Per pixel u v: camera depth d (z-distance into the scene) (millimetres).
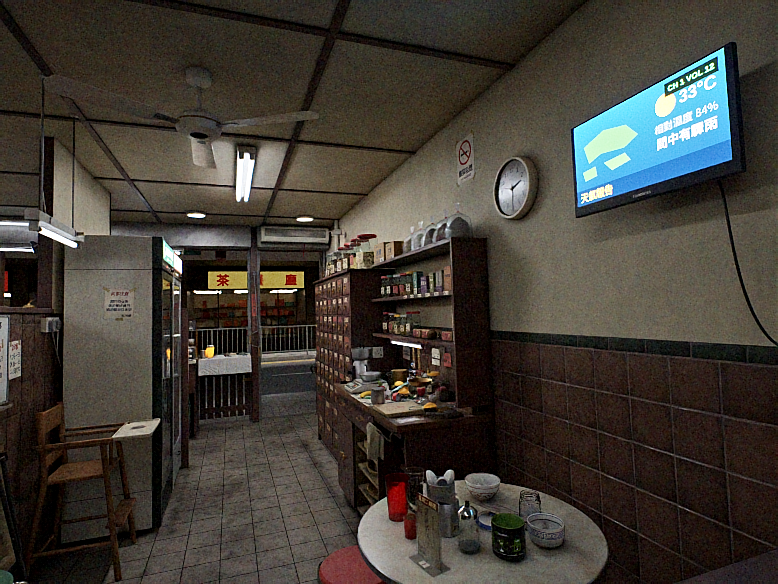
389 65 2114
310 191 4235
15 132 2735
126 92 2291
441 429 2227
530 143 2037
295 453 4469
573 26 1777
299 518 3053
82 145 2971
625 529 1563
